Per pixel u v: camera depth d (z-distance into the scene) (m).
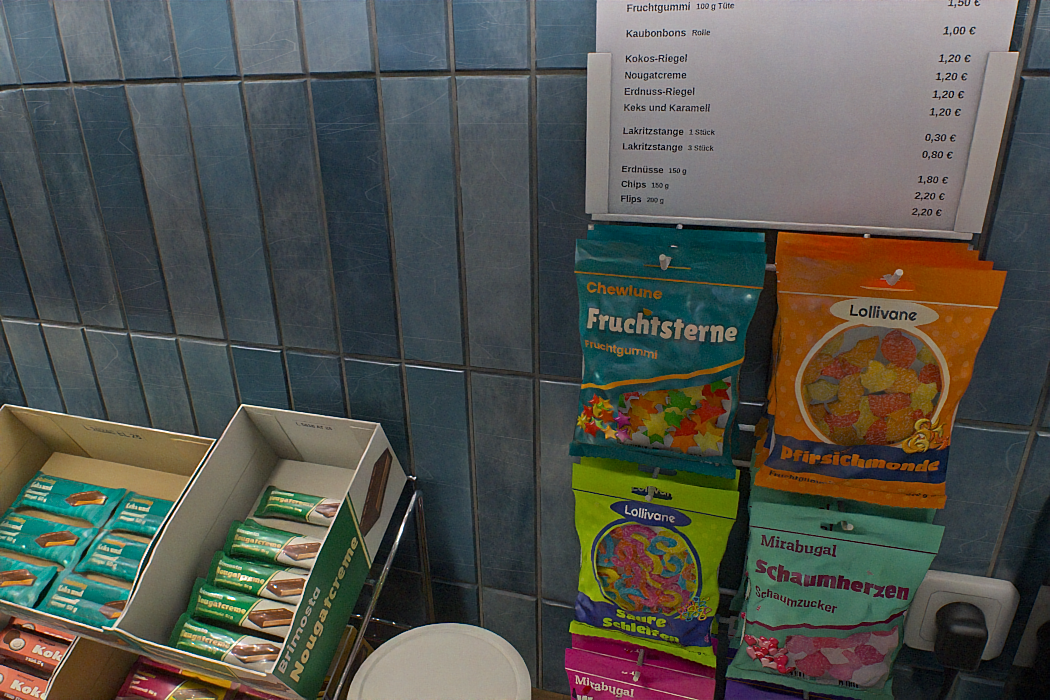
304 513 0.653
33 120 0.683
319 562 0.545
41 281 0.763
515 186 0.567
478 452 0.678
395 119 0.576
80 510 0.696
